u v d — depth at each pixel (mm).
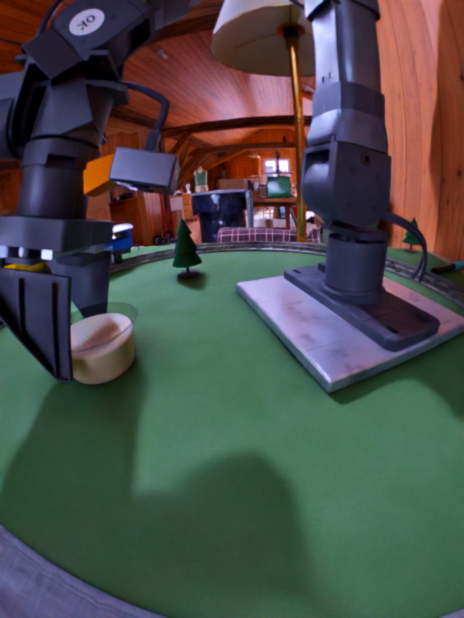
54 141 116
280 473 118
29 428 138
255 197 1951
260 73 542
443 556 59
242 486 112
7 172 1341
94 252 185
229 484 114
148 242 4243
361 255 214
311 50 471
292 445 132
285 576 71
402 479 102
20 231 114
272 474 117
